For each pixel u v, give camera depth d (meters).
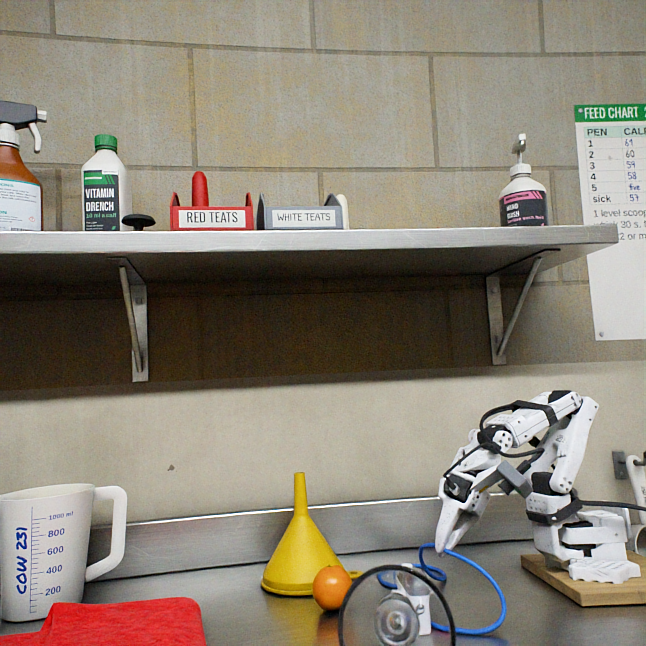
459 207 1.163
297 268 0.991
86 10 1.105
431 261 0.991
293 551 0.874
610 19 1.256
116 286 1.052
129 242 0.827
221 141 1.111
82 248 0.818
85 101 1.084
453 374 1.121
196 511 1.026
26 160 1.057
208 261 0.905
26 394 1.011
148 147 1.090
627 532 0.856
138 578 0.975
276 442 1.059
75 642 0.662
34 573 0.833
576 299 1.174
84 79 1.089
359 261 0.960
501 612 0.717
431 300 1.132
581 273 1.182
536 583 0.862
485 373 1.130
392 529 1.050
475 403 1.120
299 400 1.073
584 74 1.235
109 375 1.033
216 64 1.128
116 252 0.825
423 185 1.158
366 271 1.049
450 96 1.188
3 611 0.845
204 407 1.048
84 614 0.729
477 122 1.190
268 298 1.088
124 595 0.900
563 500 0.834
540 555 0.934
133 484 1.017
